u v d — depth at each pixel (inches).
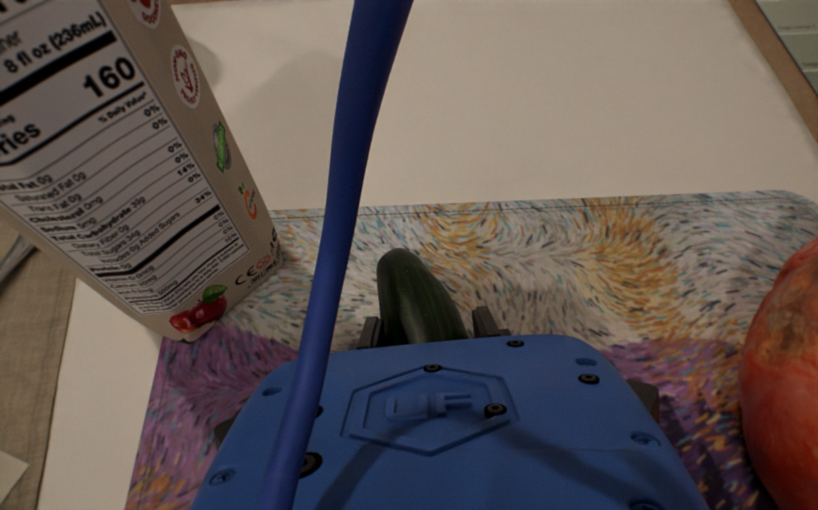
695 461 8.80
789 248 10.82
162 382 9.72
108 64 5.39
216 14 15.31
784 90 13.14
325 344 3.24
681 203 11.46
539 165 12.17
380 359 5.67
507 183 11.93
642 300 10.31
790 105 12.89
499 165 12.21
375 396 4.87
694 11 14.85
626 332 9.99
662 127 12.67
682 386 9.44
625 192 11.72
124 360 10.02
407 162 12.32
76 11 4.89
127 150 6.16
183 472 8.91
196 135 6.77
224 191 7.78
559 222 11.29
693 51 14.00
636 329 10.01
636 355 9.75
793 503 6.92
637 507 3.16
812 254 8.30
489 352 5.55
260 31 14.88
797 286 7.87
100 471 9.01
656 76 13.56
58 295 10.72
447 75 13.76
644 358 9.72
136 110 5.93
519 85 13.51
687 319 10.09
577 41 14.32
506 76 13.68
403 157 12.40
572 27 14.63
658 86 13.38
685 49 14.05
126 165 6.27
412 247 11.06
